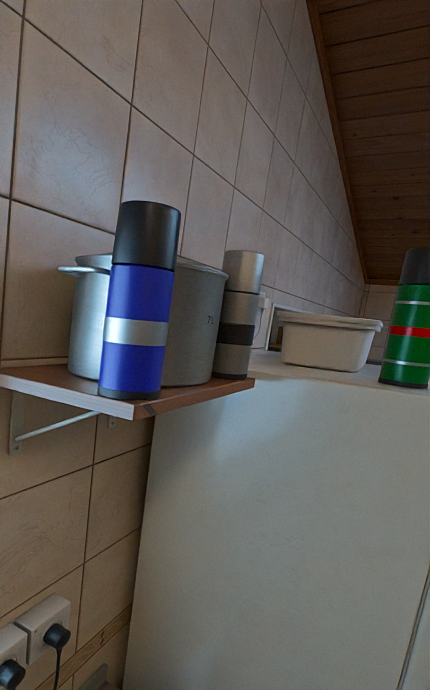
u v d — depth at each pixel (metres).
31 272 0.570
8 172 0.510
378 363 3.007
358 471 0.687
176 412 0.846
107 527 0.853
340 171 1.912
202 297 0.533
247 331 0.653
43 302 0.599
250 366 0.815
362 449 0.681
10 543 0.633
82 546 0.792
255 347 1.398
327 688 0.743
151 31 0.674
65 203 0.596
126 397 0.431
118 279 0.417
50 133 0.551
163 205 0.406
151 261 0.411
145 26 0.660
